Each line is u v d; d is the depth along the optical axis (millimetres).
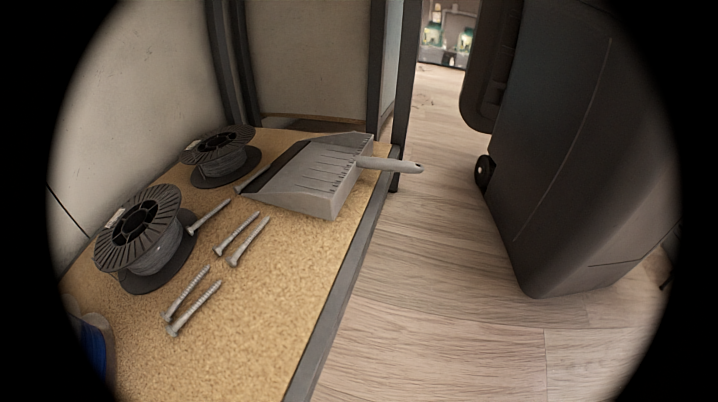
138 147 356
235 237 295
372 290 416
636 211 162
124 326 148
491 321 354
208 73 505
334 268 269
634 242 214
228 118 641
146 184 404
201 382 137
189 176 418
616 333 250
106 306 156
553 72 291
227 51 498
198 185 386
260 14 486
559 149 309
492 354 301
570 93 257
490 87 625
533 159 397
